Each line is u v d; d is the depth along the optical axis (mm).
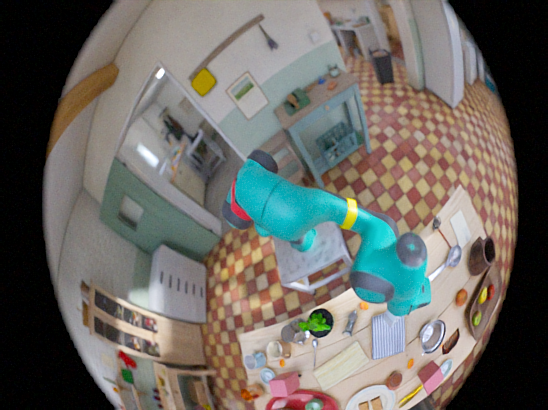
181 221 1991
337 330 583
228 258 2250
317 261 946
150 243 1908
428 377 152
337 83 1178
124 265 1470
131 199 1436
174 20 614
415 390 196
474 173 731
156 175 1716
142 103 2243
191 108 4077
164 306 1467
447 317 287
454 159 985
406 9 625
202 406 1040
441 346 238
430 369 179
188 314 1741
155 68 833
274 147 1613
